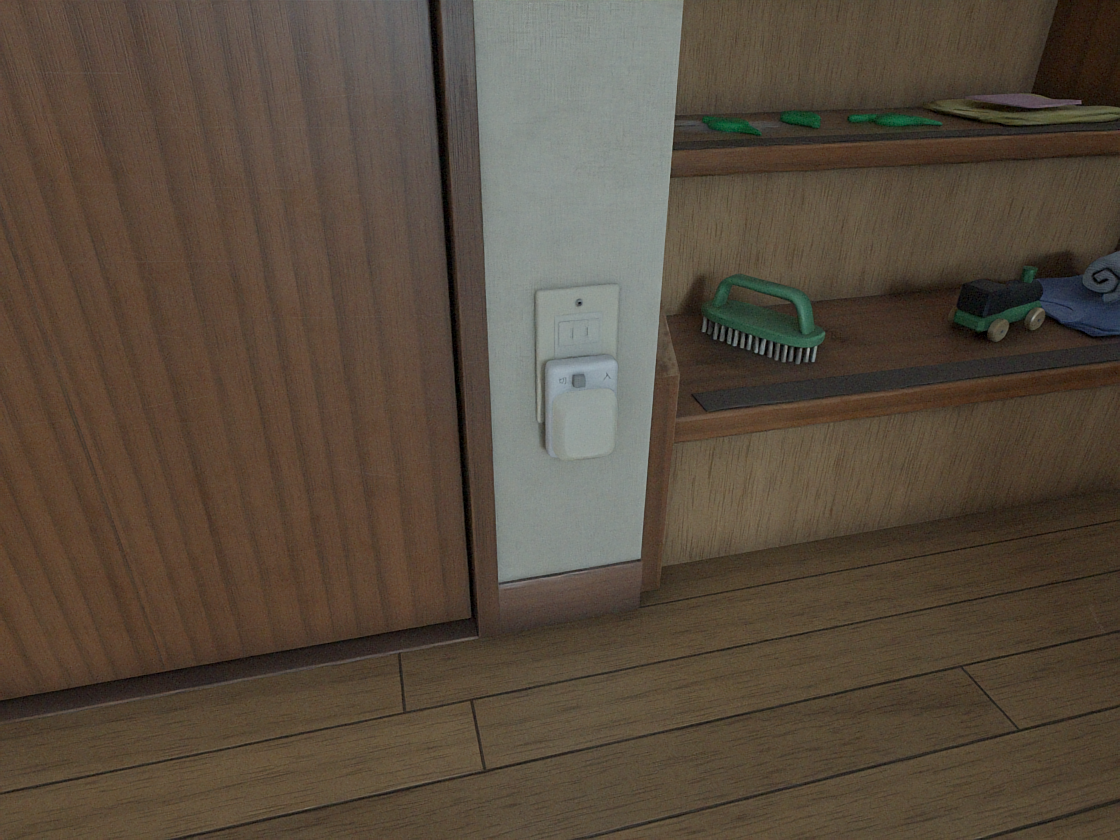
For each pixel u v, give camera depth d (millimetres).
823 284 1000
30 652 665
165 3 465
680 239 918
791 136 925
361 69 509
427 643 748
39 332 539
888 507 899
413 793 612
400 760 638
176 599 675
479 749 648
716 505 829
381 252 571
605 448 638
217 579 676
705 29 1030
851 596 813
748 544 871
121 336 554
